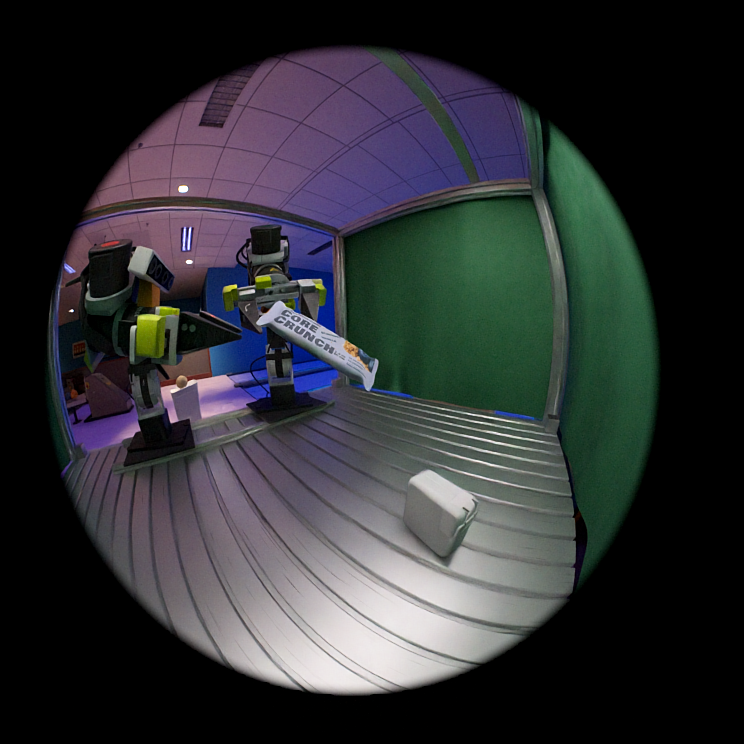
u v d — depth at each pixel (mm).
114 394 1879
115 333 103
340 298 863
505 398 519
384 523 231
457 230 517
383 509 266
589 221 106
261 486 302
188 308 7141
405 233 653
